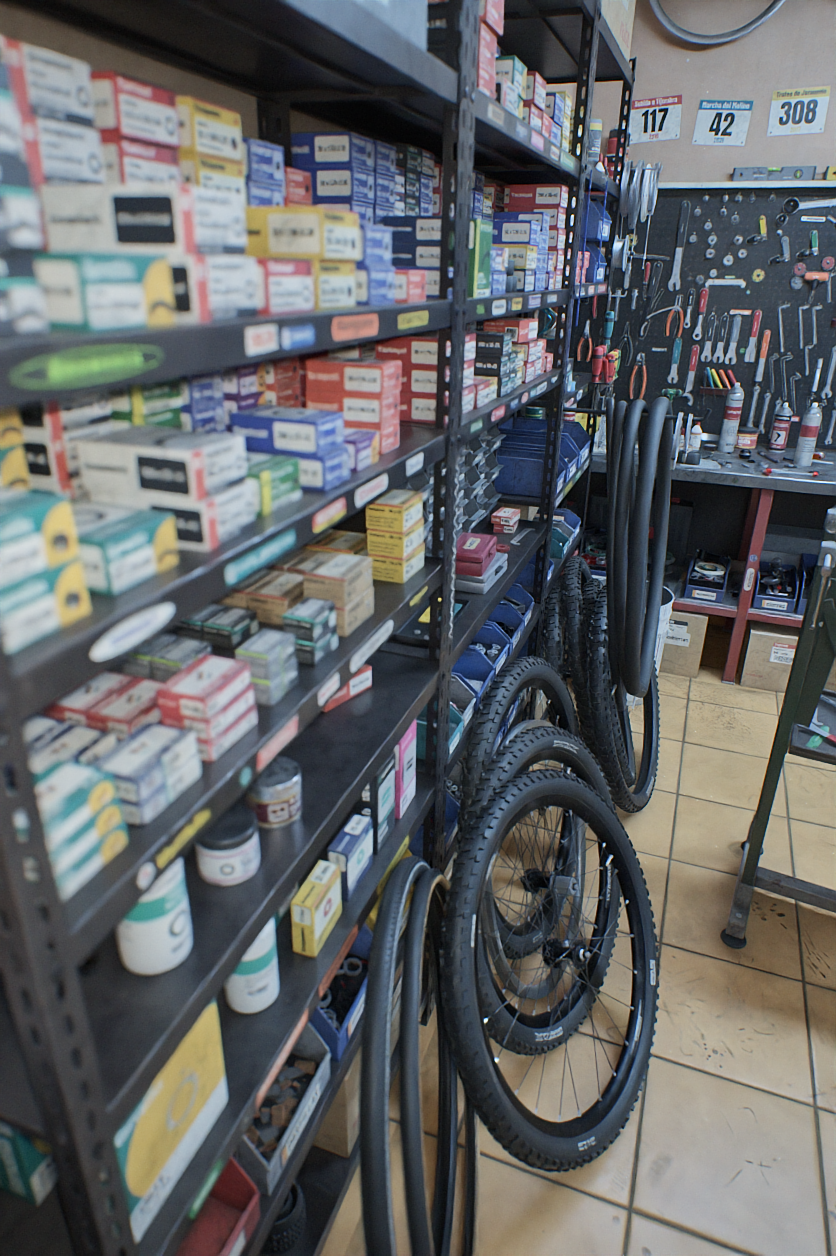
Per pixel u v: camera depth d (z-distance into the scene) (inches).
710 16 118.12
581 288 85.03
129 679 35.64
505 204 80.28
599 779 76.70
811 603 67.16
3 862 20.54
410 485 66.76
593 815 69.15
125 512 26.53
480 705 70.36
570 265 78.86
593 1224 56.54
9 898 21.10
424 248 51.18
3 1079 27.73
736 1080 66.88
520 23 75.66
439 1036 63.96
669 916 83.66
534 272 68.08
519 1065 67.69
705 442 134.53
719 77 120.54
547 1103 64.66
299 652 39.11
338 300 35.47
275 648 35.25
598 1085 61.77
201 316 25.61
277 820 40.06
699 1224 56.67
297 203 42.82
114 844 26.37
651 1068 67.69
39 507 20.91
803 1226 56.69
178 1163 34.14
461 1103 64.53
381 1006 42.27
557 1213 57.15
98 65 34.58
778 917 83.85
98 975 31.83
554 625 95.33
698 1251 55.12
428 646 59.84
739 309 130.82
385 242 39.13
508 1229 56.14
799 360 130.66
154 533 25.82
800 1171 60.16
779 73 117.90
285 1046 40.65
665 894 86.72
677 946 80.04
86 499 30.95
